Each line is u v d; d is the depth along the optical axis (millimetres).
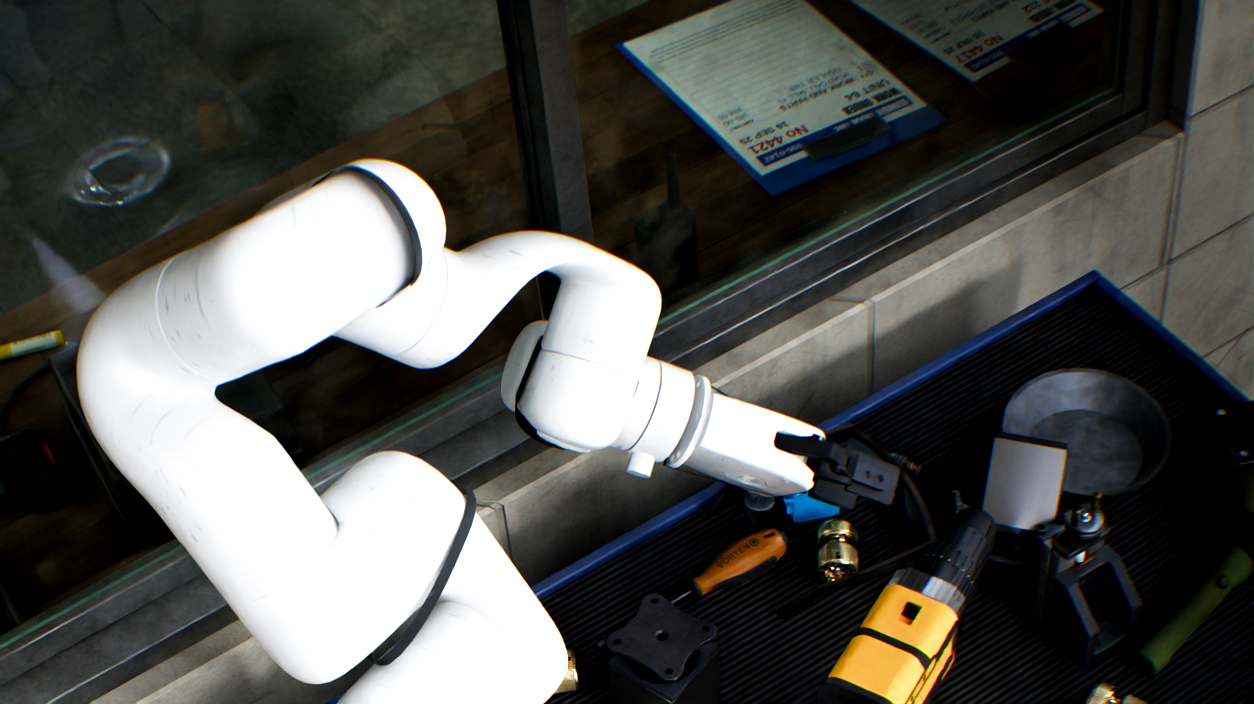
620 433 1622
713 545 1810
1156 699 1658
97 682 1782
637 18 2384
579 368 1521
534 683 1391
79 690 1776
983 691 1688
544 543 1931
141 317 1288
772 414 1623
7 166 3804
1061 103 2023
